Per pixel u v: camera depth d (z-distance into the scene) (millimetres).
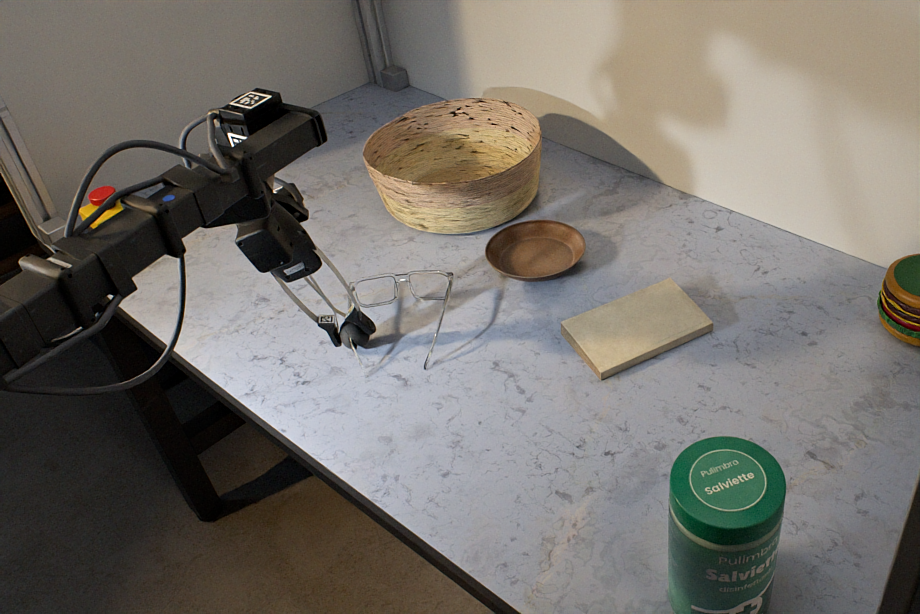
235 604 1601
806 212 1266
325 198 1387
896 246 1201
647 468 944
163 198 725
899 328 1079
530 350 1098
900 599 443
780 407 1017
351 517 1760
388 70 1689
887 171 1147
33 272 638
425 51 1628
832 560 853
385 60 1698
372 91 1697
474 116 1445
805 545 867
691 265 1241
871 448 967
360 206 1368
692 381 1051
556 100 1474
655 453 961
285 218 948
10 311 600
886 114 1104
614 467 946
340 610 1595
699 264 1243
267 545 1706
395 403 1025
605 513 898
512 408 1017
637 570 845
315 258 991
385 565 1671
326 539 1718
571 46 1385
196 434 1642
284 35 1538
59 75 1250
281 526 1743
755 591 744
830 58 1112
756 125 1239
